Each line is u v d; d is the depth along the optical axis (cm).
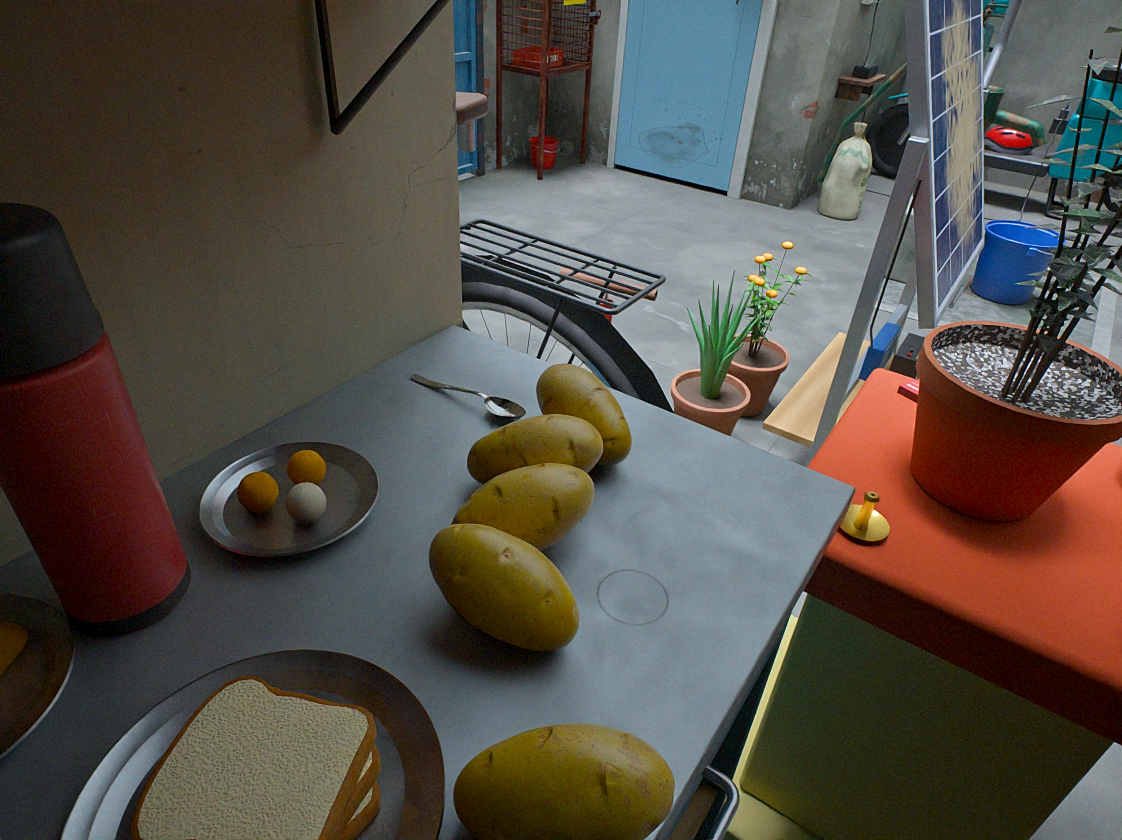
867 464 92.9
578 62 412.9
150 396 57.0
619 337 114.4
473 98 115.4
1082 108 64.6
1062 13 397.7
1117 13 385.2
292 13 55.0
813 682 98.2
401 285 75.7
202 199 54.6
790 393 181.3
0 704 42.5
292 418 67.9
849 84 374.1
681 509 60.2
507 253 120.0
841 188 372.2
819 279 315.2
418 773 39.8
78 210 47.9
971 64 151.2
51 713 42.8
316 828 34.3
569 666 47.2
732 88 374.6
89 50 45.1
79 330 37.8
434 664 46.8
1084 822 127.0
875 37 401.8
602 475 63.3
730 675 47.2
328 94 59.1
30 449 38.4
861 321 142.7
